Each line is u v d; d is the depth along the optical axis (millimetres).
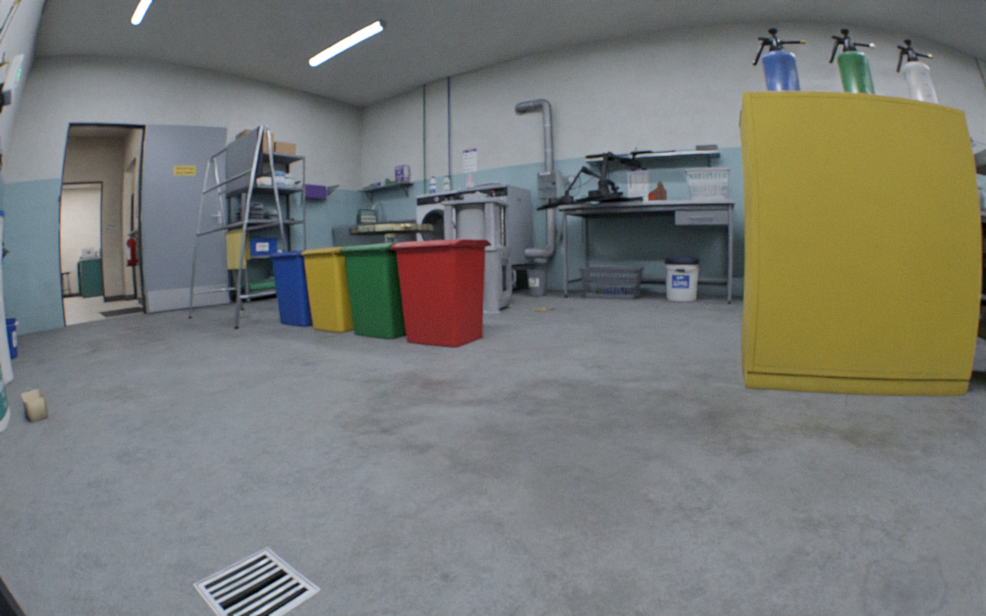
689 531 577
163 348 1907
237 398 1216
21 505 335
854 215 977
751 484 681
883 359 964
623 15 3487
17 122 1629
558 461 858
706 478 730
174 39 2847
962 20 1228
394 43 4017
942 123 735
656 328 2286
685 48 3632
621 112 4092
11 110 1251
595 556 546
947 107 704
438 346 2005
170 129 3392
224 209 4011
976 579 154
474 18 3611
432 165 5410
